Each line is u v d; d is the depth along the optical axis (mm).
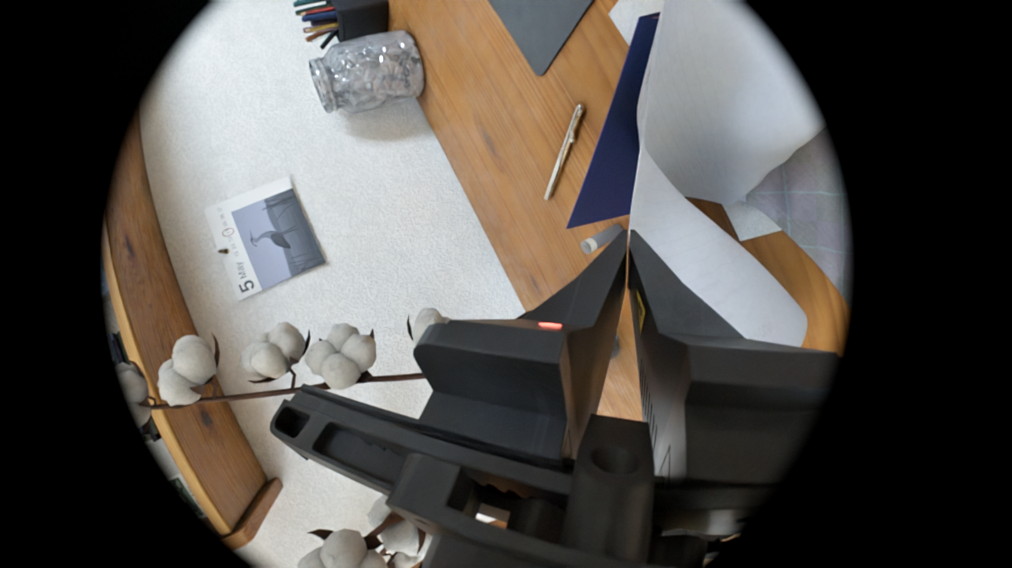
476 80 448
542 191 428
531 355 50
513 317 664
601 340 82
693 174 230
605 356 91
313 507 499
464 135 549
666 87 174
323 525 497
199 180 541
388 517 284
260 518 373
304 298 560
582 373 67
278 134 597
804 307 203
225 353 507
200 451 355
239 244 537
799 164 169
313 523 493
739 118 167
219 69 583
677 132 202
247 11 620
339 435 80
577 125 323
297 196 588
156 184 515
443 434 64
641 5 214
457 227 666
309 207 591
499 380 57
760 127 159
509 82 389
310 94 630
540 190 431
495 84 415
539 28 307
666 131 202
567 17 273
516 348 52
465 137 549
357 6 548
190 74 563
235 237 537
